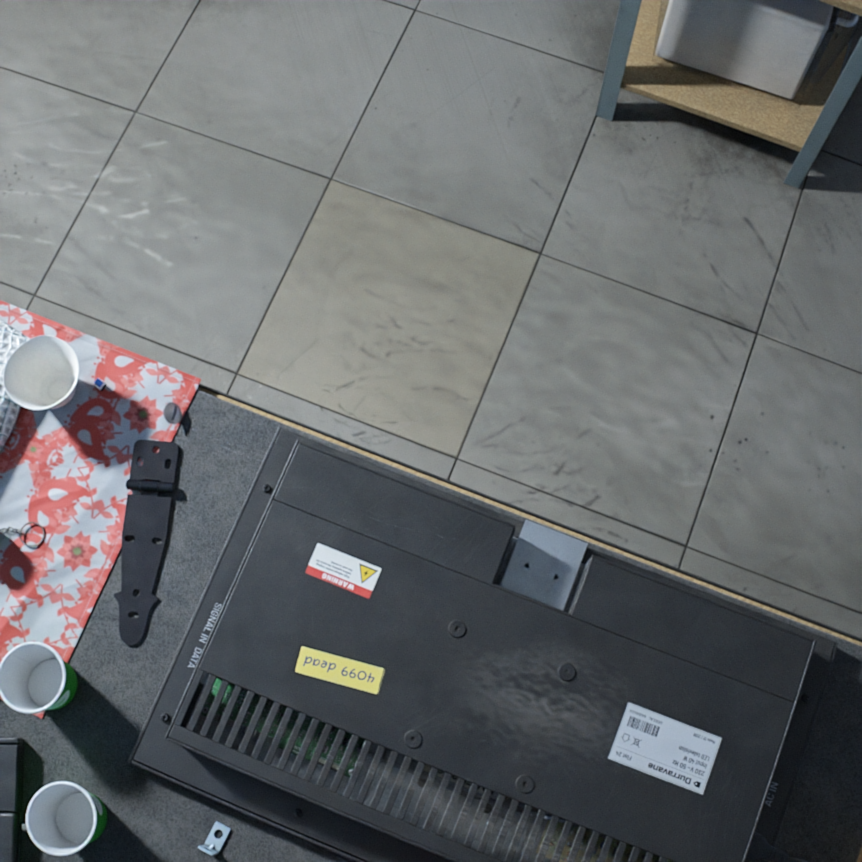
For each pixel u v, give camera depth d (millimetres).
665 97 2019
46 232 2076
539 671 985
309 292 2037
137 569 1076
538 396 1977
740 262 2053
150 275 2049
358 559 1015
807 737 1014
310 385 1985
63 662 1009
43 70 2183
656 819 947
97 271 2052
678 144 2126
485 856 940
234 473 1108
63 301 2035
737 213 2083
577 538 1089
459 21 2211
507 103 2153
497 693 980
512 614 1000
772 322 2018
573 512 1916
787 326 2016
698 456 1944
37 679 1041
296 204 2090
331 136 2133
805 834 1004
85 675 1050
